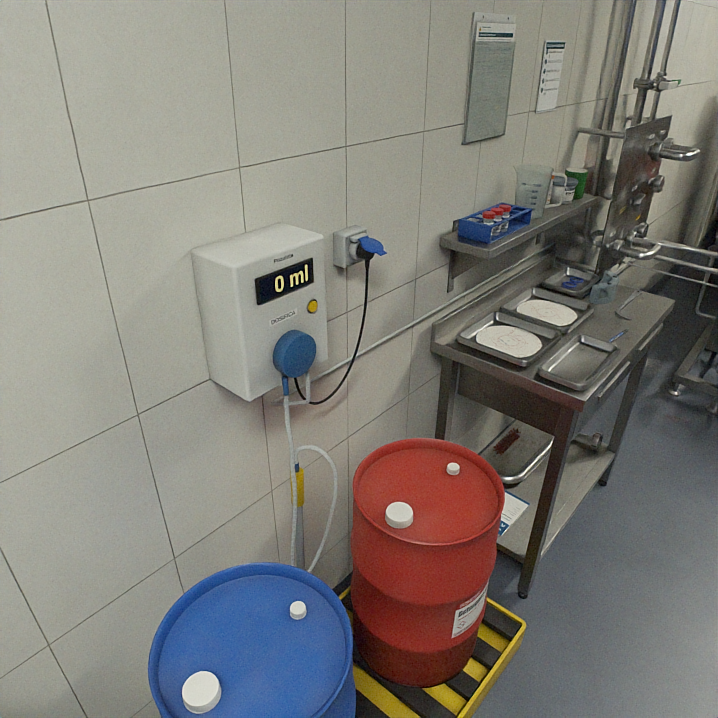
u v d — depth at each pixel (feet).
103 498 3.423
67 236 2.724
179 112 2.941
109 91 2.632
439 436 6.341
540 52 5.583
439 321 5.669
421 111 4.473
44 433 2.983
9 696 3.361
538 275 7.248
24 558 3.136
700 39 9.776
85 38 2.467
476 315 6.236
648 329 5.978
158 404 3.504
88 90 2.558
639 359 6.645
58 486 3.155
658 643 5.968
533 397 5.453
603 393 5.218
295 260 3.384
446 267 5.620
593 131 6.828
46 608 3.365
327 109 3.718
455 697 5.461
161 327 3.327
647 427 9.304
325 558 5.793
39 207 2.577
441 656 4.960
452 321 5.859
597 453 7.731
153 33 2.689
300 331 3.595
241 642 3.584
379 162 4.303
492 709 5.393
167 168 3.003
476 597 4.749
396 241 4.826
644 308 6.430
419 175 4.750
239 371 3.434
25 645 3.333
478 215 5.752
